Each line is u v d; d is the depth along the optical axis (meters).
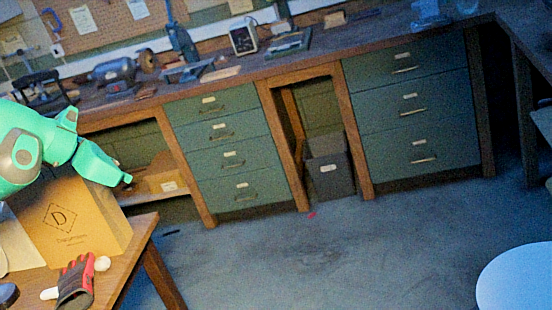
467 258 2.307
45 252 1.710
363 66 2.529
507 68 3.047
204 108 2.735
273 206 3.088
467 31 2.398
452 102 2.571
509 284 1.207
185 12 3.062
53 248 1.701
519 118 2.442
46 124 1.065
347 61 2.525
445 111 2.598
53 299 1.589
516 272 1.232
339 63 2.539
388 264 2.422
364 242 2.609
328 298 2.345
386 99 2.600
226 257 2.841
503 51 3.002
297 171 2.904
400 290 2.260
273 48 2.646
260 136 2.789
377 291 2.294
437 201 2.722
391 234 2.601
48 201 1.611
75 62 3.304
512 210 2.492
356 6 2.941
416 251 2.442
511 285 1.203
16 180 0.980
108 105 2.797
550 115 2.317
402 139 2.701
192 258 2.927
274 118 2.726
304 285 2.466
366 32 2.584
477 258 2.289
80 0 3.095
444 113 2.604
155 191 3.171
